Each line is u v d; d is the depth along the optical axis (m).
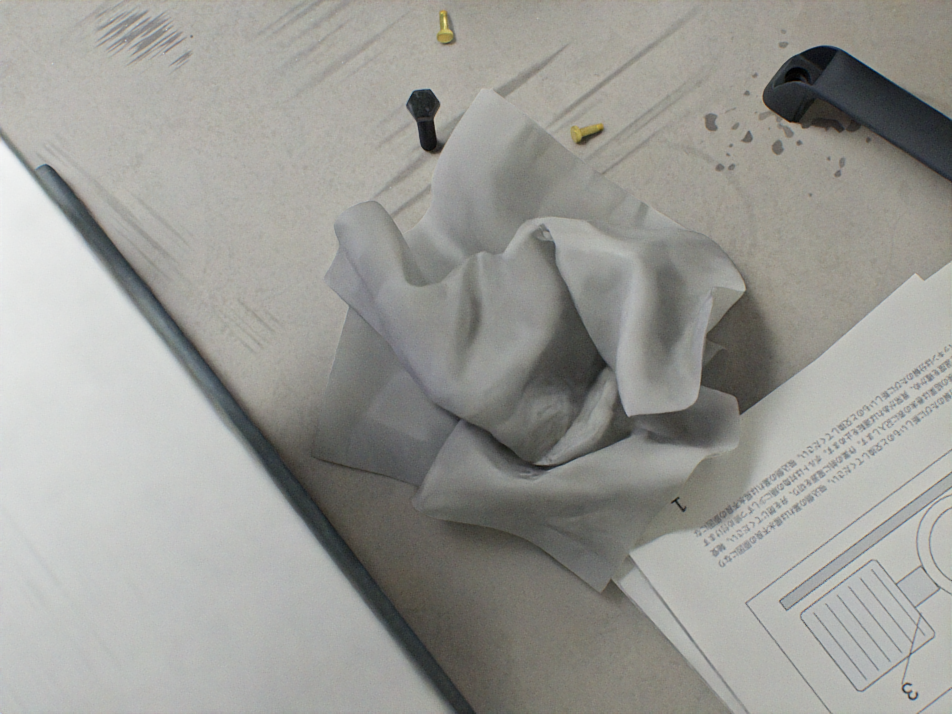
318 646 0.375
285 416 0.693
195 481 0.384
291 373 0.697
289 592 0.378
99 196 0.717
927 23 0.728
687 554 0.655
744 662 0.646
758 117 0.720
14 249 0.398
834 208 0.710
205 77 0.729
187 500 0.383
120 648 0.376
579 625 0.671
